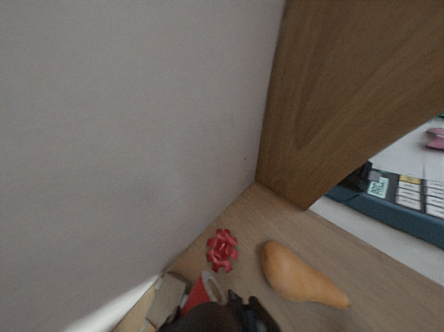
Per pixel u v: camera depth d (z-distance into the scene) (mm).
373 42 115
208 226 287
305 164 214
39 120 68
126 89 80
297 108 174
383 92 123
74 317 145
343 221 275
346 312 183
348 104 139
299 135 193
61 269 111
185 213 196
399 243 246
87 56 68
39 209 84
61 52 64
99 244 120
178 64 94
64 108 70
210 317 70
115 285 163
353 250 225
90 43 67
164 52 86
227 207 320
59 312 131
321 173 201
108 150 88
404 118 124
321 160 190
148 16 76
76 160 81
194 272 227
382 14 110
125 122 87
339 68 131
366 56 119
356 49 121
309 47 139
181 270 233
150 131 101
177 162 135
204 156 163
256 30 131
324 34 129
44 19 60
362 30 116
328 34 127
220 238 237
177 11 83
